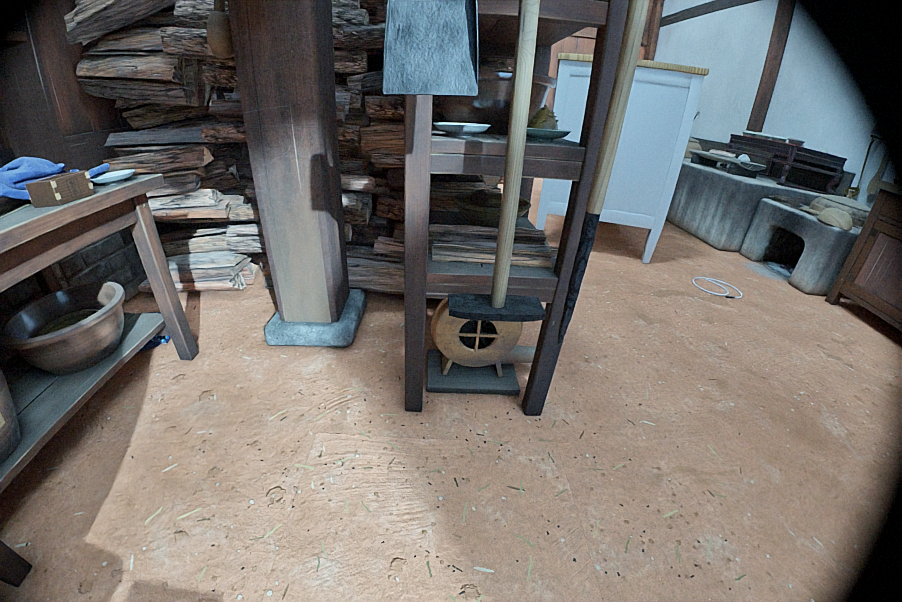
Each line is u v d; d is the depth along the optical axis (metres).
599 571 0.539
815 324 1.240
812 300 1.437
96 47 0.907
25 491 0.607
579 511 0.635
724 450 0.737
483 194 0.879
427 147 0.540
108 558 0.525
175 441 0.757
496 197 0.966
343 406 0.869
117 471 0.677
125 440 0.748
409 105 0.507
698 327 1.200
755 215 1.802
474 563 0.560
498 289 0.569
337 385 0.933
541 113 0.574
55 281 0.907
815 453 0.706
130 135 1.064
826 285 1.450
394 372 0.981
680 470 0.700
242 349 1.060
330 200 0.910
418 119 0.518
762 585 0.484
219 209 1.130
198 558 0.546
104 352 0.765
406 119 0.519
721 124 2.729
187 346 0.981
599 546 0.576
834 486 0.624
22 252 0.500
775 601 0.458
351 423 0.823
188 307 1.278
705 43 2.772
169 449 0.737
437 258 0.710
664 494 0.655
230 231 1.242
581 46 3.748
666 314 1.275
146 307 1.279
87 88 0.955
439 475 0.707
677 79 1.268
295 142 0.791
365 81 0.932
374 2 0.907
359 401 0.885
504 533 0.603
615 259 1.743
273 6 0.636
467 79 0.375
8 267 0.477
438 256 0.710
